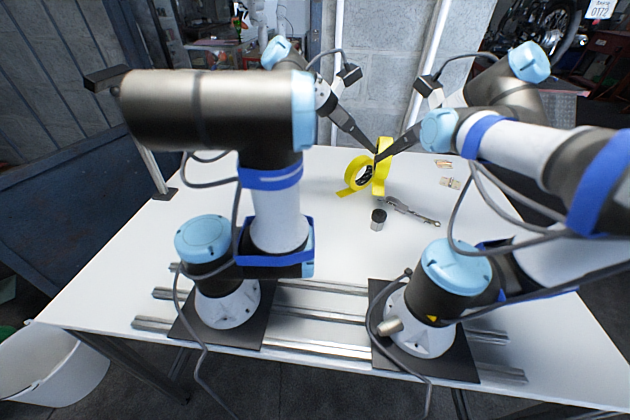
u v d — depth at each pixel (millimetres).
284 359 468
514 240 358
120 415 1045
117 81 592
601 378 445
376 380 1153
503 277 352
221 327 469
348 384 1139
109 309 527
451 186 873
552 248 310
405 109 1113
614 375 449
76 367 998
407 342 441
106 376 1149
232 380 1144
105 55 1141
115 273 593
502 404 1092
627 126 3417
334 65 1002
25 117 1429
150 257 629
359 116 1159
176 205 779
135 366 743
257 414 1055
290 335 493
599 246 266
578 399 422
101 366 1127
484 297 350
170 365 1186
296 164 270
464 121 325
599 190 182
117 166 1164
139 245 657
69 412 1050
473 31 901
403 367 420
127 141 1177
